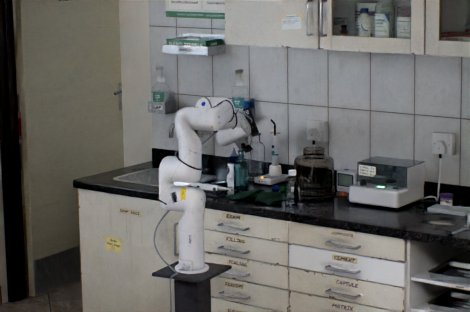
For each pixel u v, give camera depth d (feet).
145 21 18.424
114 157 23.171
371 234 14.545
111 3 22.704
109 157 23.050
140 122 18.800
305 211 15.208
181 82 18.151
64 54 21.771
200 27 17.774
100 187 17.064
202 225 14.949
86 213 17.397
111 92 22.930
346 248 14.793
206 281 15.122
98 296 17.509
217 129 14.821
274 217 15.303
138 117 18.809
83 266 17.601
